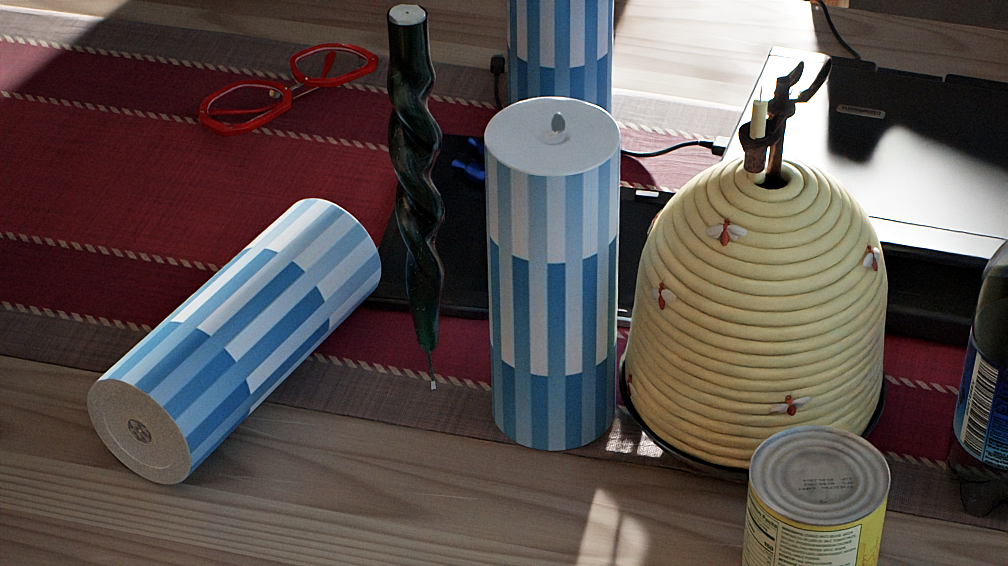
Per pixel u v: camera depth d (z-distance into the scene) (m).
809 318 1.080
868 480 1.051
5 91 1.467
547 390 1.168
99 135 1.428
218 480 1.185
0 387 1.239
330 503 1.173
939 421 1.230
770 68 1.426
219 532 1.155
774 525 1.040
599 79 1.408
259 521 1.162
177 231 1.350
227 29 1.531
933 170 1.313
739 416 1.121
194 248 1.337
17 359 1.258
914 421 1.230
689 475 1.194
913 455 1.208
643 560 1.145
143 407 1.135
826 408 1.127
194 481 1.184
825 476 1.053
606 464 1.200
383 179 1.395
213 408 1.150
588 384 1.173
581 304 1.126
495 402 1.206
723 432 1.131
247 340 1.172
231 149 1.418
